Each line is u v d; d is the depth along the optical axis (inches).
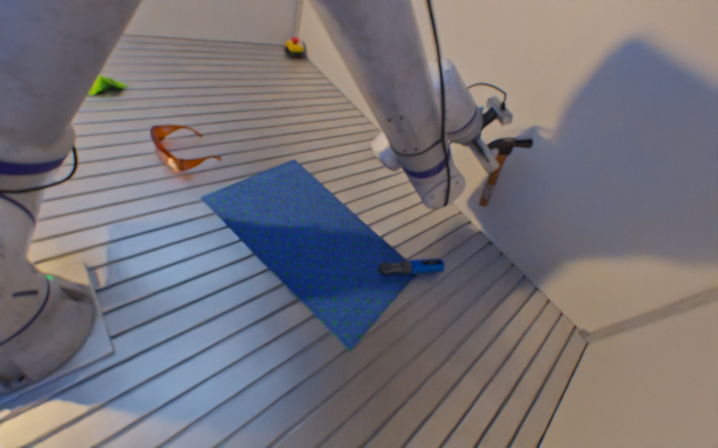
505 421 26.38
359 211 36.95
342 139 45.70
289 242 30.37
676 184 26.17
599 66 27.36
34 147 14.73
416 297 32.19
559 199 33.66
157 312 22.56
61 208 25.00
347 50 12.19
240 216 30.34
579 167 31.18
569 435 24.54
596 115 28.70
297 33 59.07
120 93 35.82
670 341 25.77
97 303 21.21
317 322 26.26
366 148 46.38
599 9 26.11
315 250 30.83
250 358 22.72
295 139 41.73
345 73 53.01
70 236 23.86
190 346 21.89
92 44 12.59
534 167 34.51
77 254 23.21
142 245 25.33
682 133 24.88
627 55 25.76
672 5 23.02
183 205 29.39
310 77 54.99
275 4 53.15
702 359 21.62
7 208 14.98
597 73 27.63
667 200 26.95
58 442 16.83
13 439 16.35
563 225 34.26
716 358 20.83
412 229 38.16
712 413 17.62
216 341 22.68
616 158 28.66
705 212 25.41
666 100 24.93
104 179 28.00
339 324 26.66
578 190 31.96
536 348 32.76
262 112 43.11
